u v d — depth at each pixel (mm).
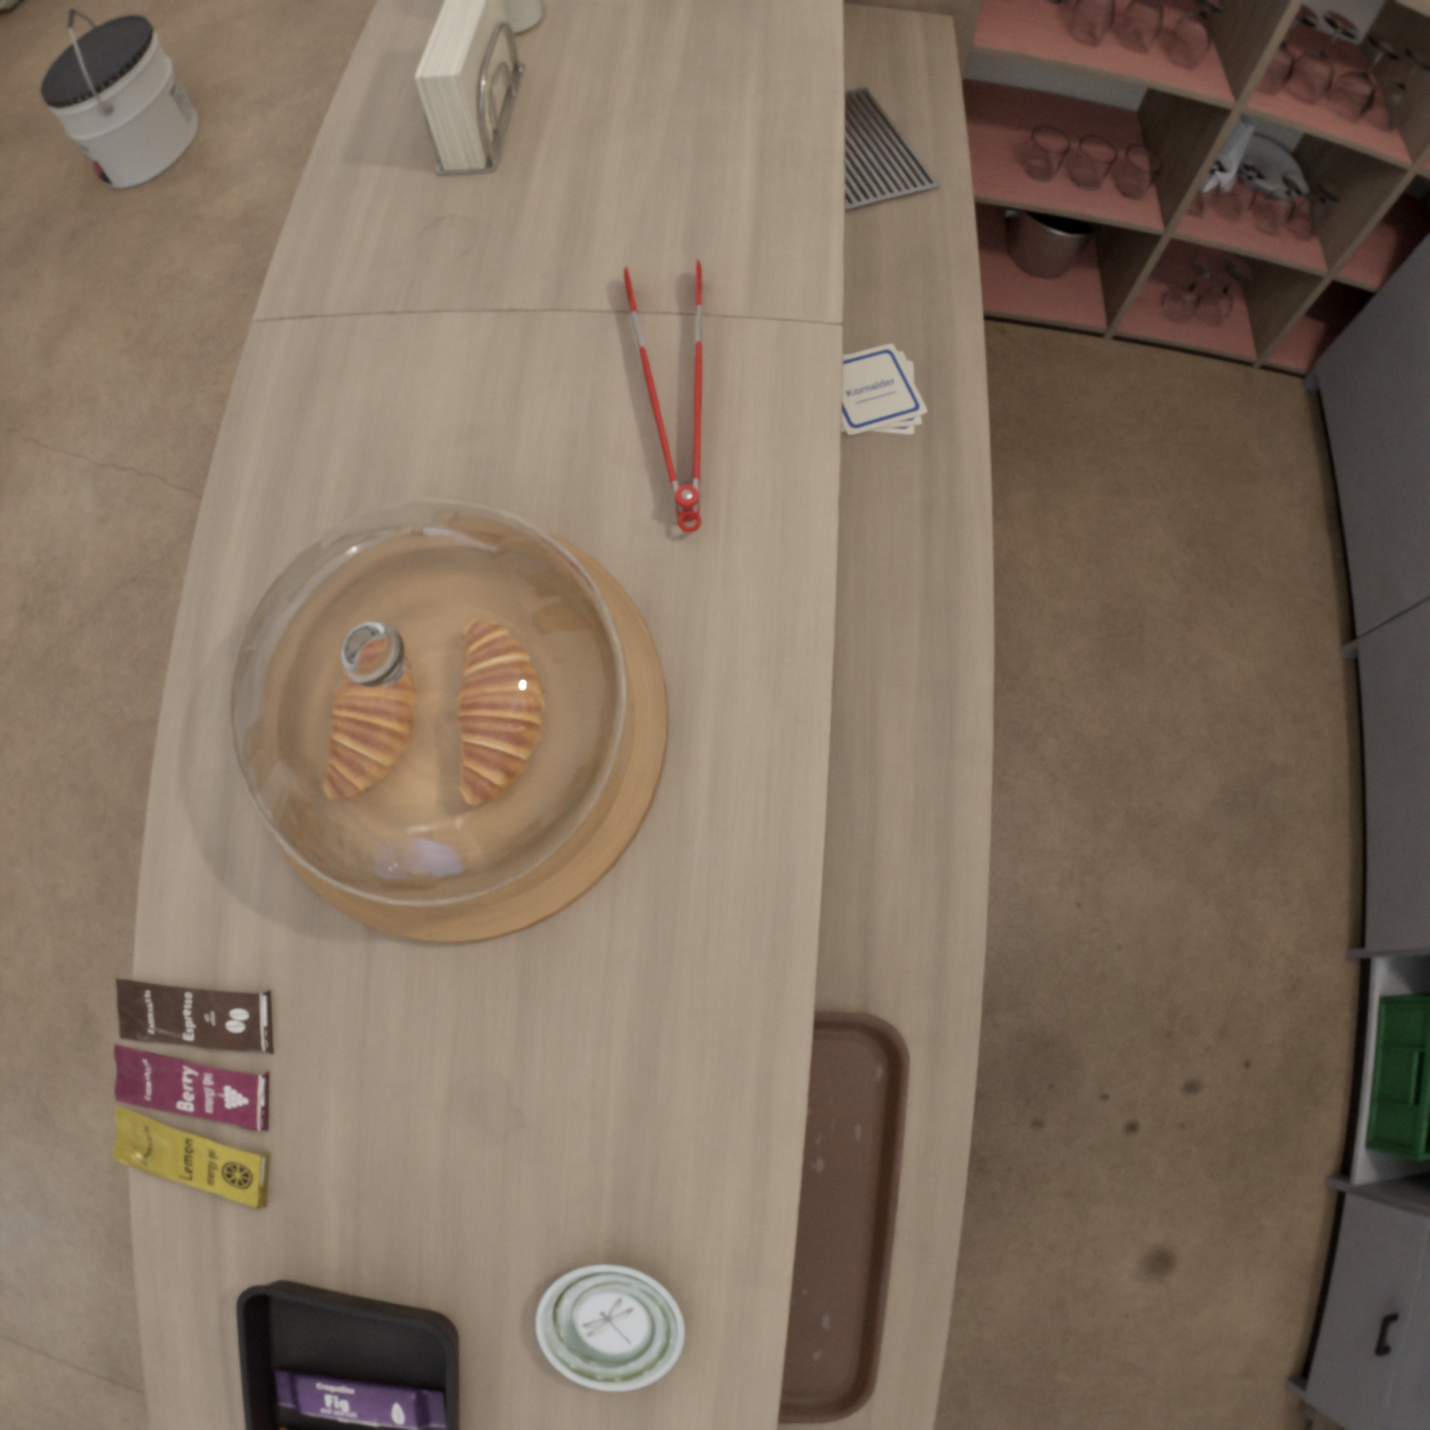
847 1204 936
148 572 1967
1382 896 1671
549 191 798
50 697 1913
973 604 1058
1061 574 1961
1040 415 2031
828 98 822
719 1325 624
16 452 2035
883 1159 941
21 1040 1766
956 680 1042
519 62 817
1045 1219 1717
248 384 763
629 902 683
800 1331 908
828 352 764
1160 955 1815
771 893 684
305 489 742
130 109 1942
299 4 2338
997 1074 1775
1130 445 2021
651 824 693
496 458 746
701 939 678
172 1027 653
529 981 672
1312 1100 1749
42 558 1978
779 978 673
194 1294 620
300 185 806
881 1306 896
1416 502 1598
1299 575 1967
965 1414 1634
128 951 1810
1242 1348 1643
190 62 2301
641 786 682
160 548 1977
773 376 759
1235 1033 1782
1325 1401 1423
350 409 756
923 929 993
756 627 720
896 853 1008
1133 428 2029
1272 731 1900
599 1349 612
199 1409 598
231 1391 603
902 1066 946
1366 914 1721
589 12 850
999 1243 1709
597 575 710
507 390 757
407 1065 660
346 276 782
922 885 1002
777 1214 641
